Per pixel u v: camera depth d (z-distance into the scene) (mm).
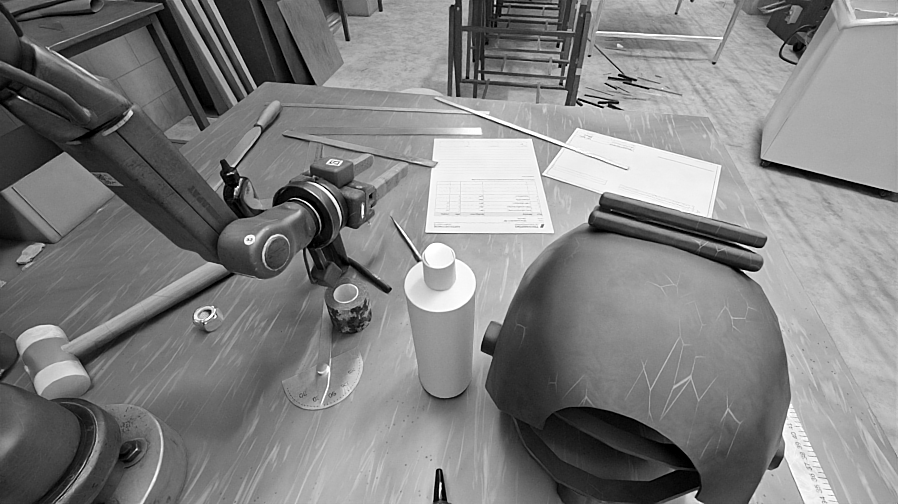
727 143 2591
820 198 2184
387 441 413
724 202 696
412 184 730
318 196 368
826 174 2234
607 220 324
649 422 244
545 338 278
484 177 746
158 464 355
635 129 878
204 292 551
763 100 3041
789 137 2214
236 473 391
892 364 1477
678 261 288
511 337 310
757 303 276
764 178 2315
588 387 258
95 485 308
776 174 2345
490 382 333
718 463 239
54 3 1512
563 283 295
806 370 471
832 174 2220
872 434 420
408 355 483
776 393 254
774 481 388
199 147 818
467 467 396
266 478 388
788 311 532
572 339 269
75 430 311
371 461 399
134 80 2422
